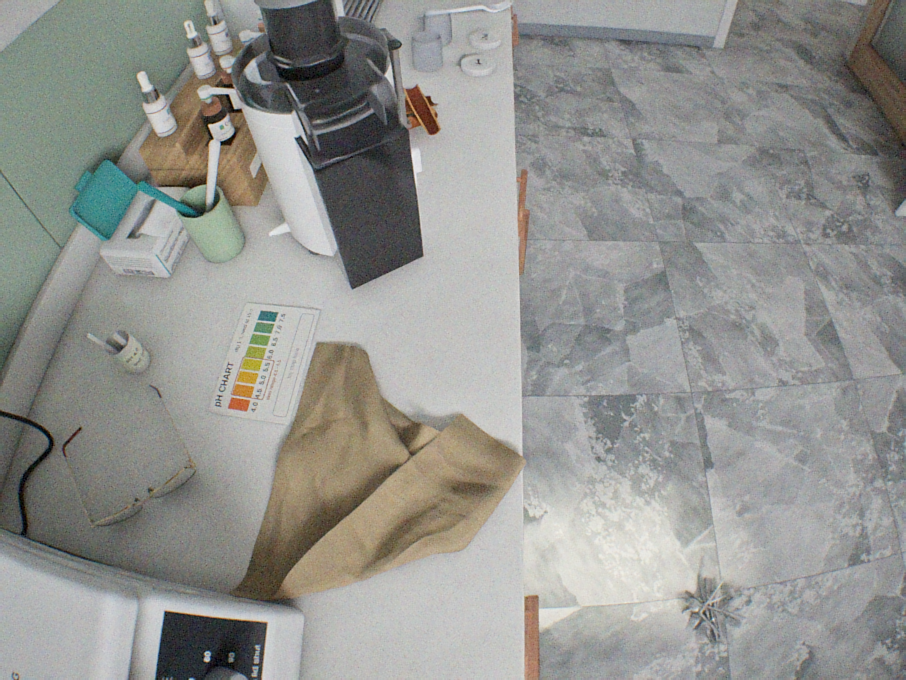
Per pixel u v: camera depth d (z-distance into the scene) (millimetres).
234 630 278
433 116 797
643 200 1994
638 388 1482
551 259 1797
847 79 2744
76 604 195
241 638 280
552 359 1546
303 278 638
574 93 2463
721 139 2268
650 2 2671
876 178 2141
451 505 449
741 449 1345
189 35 686
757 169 2140
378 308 612
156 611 231
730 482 1282
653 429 1396
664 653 990
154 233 609
